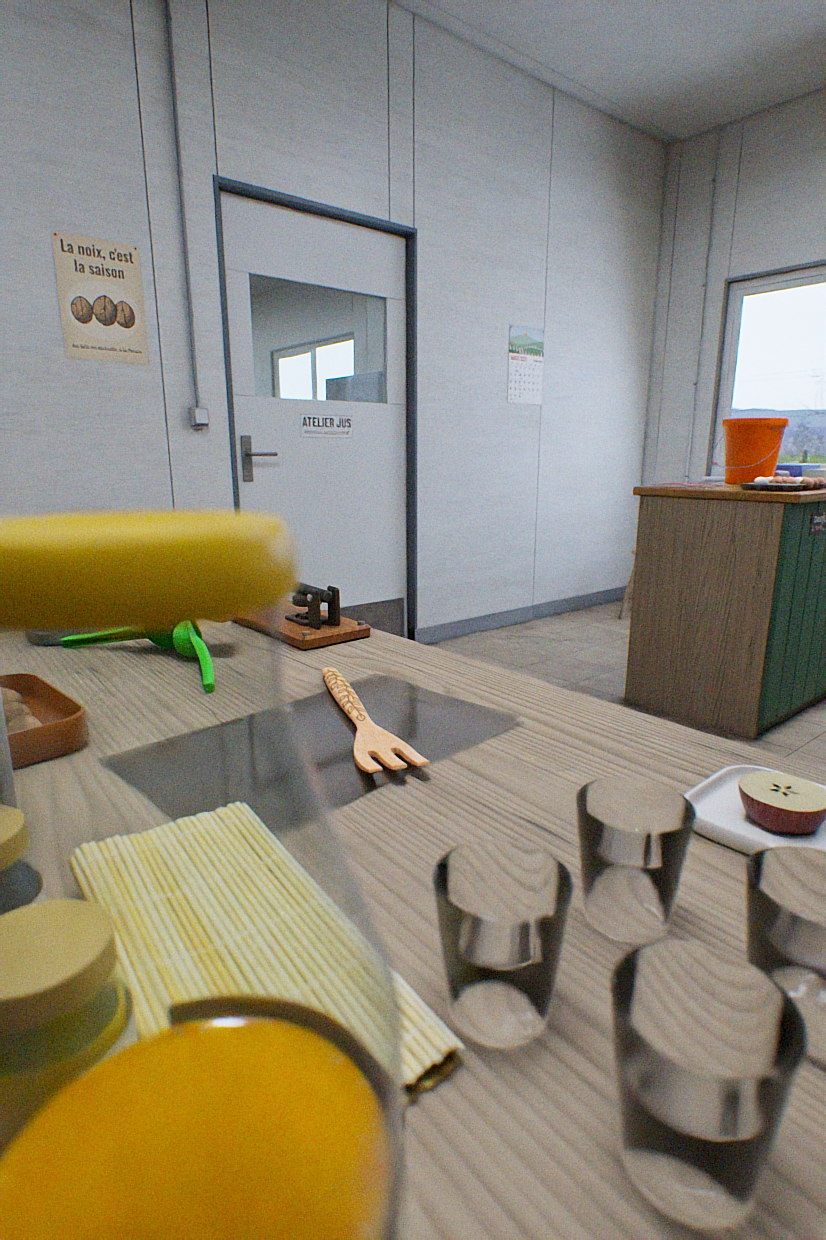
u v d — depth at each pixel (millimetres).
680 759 624
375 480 3553
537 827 511
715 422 4548
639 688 2955
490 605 4210
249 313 2966
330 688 778
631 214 4377
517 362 3969
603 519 4789
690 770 603
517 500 4191
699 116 4099
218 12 2617
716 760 622
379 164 3172
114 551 86
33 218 2365
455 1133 281
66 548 85
